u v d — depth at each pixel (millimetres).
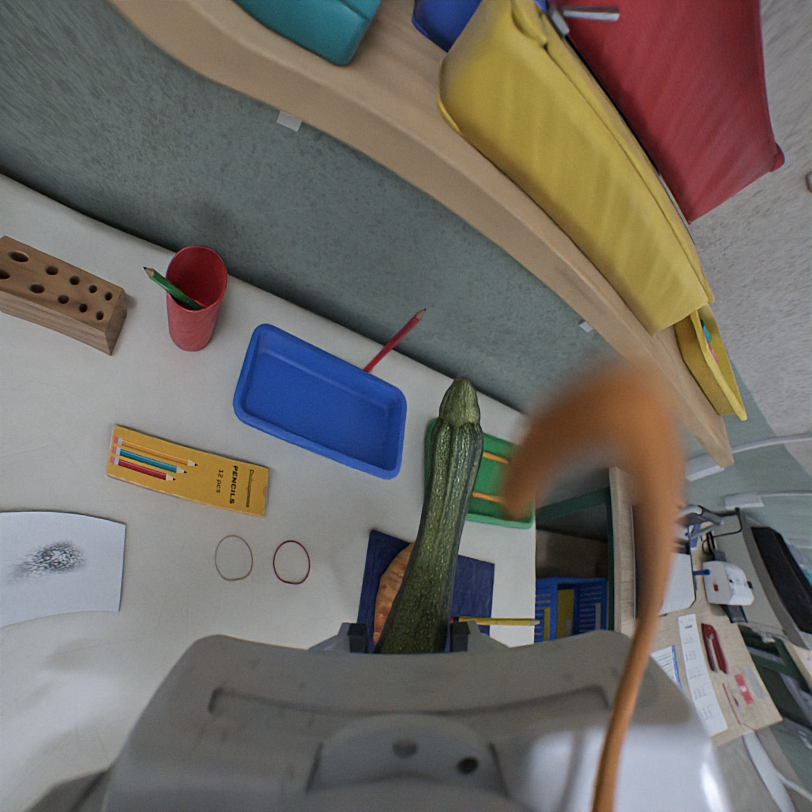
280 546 404
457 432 207
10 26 253
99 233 361
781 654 1719
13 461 268
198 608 332
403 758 81
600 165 136
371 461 499
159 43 93
